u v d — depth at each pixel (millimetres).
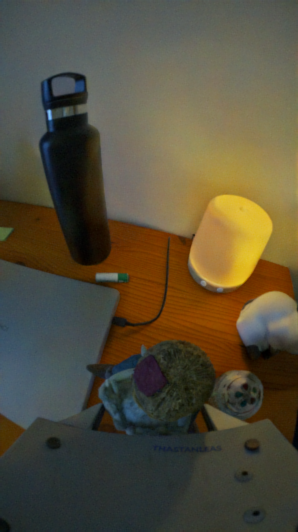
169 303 266
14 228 353
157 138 256
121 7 80
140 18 99
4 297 223
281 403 167
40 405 142
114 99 217
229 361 212
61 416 139
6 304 217
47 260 300
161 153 274
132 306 258
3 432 113
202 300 272
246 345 218
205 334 237
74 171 172
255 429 51
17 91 203
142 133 255
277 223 297
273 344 185
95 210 225
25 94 211
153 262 314
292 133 179
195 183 298
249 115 187
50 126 138
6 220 372
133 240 345
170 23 103
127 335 230
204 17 85
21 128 275
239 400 142
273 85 139
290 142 190
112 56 157
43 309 221
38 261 297
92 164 181
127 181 332
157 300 268
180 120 224
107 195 369
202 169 275
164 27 110
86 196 201
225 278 246
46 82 98
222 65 142
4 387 143
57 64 165
